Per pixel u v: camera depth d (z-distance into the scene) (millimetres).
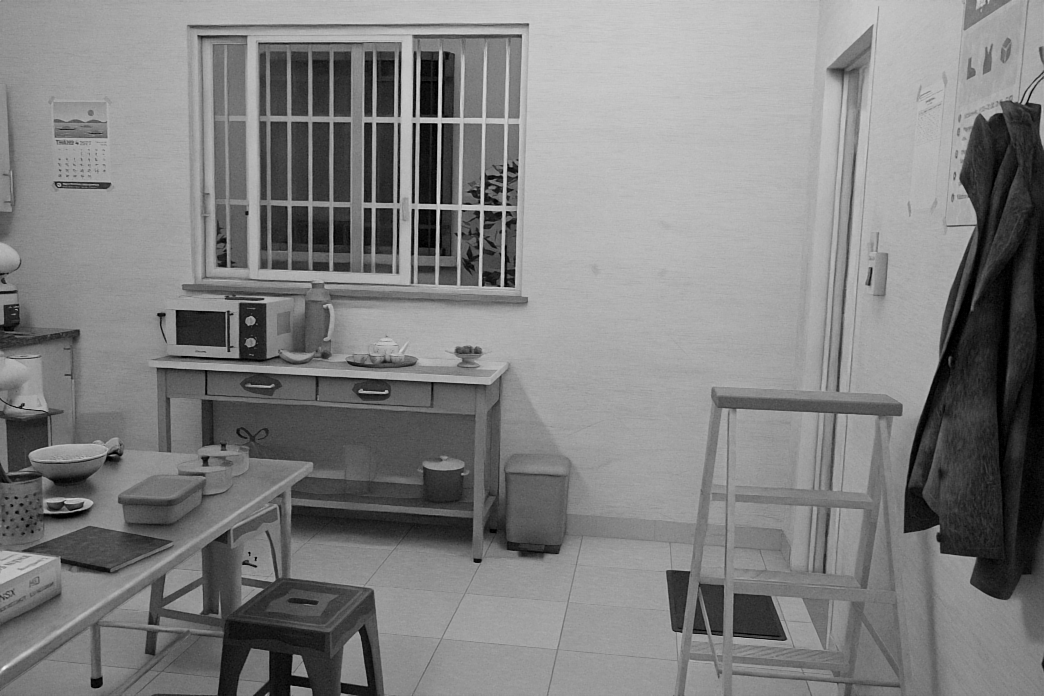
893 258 2441
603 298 4035
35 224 4391
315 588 2351
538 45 3940
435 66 5550
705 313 3978
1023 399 1412
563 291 4057
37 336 4099
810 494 2272
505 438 4181
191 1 4141
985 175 1439
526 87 3999
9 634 1449
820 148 3558
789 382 3962
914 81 2320
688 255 3958
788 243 3891
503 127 5550
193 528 1980
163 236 4303
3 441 3968
